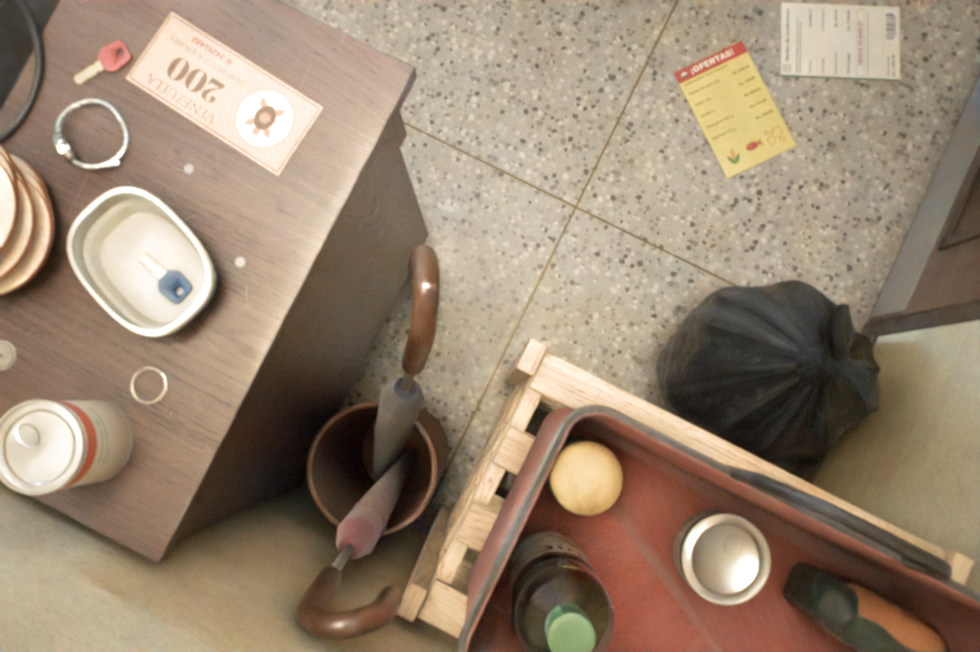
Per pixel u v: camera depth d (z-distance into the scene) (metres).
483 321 1.488
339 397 1.216
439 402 1.474
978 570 0.882
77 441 0.596
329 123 0.702
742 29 1.537
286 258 0.691
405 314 1.490
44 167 0.700
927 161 1.510
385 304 1.219
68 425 0.596
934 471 1.050
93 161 0.700
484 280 1.495
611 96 1.527
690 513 0.859
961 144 1.446
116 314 0.650
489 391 1.475
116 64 0.705
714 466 0.631
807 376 1.078
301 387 0.940
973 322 1.130
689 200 1.506
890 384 1.278
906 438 1.155
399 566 1.084
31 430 0.597
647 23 1.540
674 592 0.852
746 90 1.524
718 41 1.535
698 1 1.543
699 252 1.497
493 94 1.529
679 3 1.543
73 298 0.689
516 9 1.545
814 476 1.382
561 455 0.763
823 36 1.533
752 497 0.732
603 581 0.853
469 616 0.623
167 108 0.704
